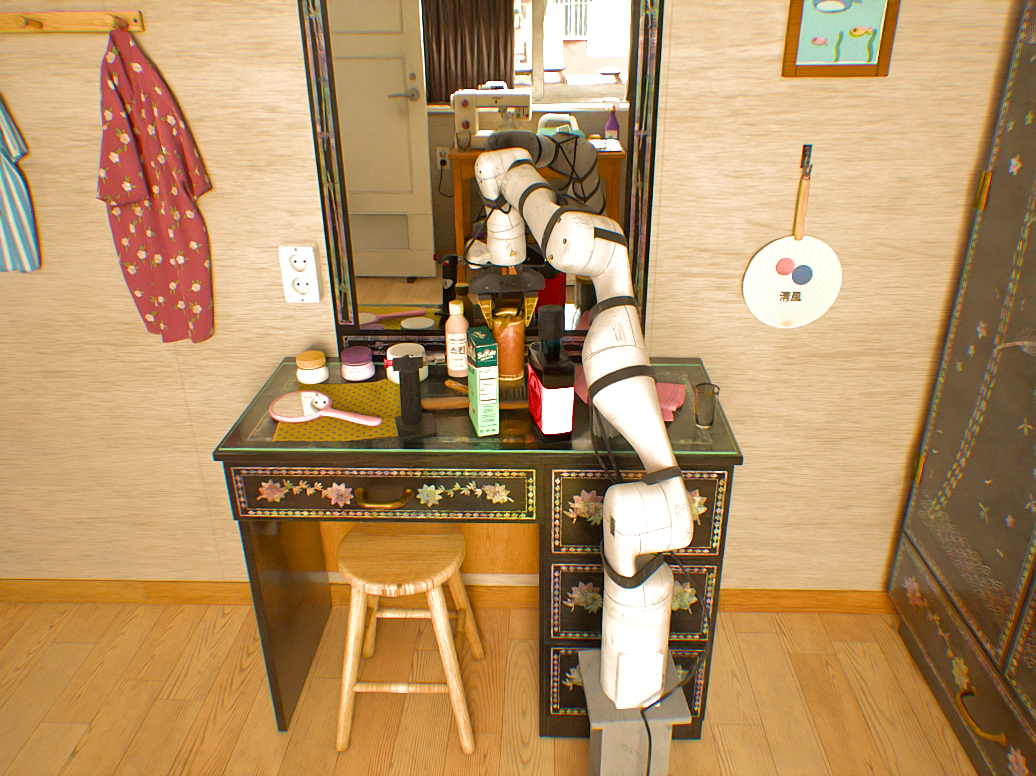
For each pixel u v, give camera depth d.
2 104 1.551
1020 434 1.393
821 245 1.624
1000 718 1.450
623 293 1.145
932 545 1.709
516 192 1.314
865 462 1.861
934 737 1.686
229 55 1.530
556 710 1.637
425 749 1.672
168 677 1.860
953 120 1.537
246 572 2.056
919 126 1.544
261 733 1.713
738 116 1.547
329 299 1.733
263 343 1.783
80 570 2.071
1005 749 1.434
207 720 1.746
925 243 1.640
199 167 1.573
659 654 1.074
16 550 2.051
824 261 1.638
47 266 1.722
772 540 1.962
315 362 1.616
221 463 1.919
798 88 1.522
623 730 1.124
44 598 2.104
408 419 1.425
